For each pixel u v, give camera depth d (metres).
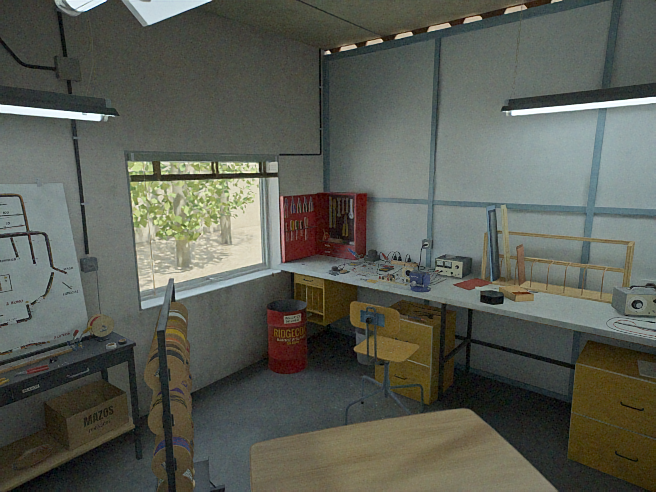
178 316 2.009
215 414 3.228
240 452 2.803
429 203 3.845
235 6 3.148
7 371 2.284
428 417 1.870
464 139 3.585
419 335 3.275
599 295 3.021
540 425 3.083
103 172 2.808
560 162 3.174
